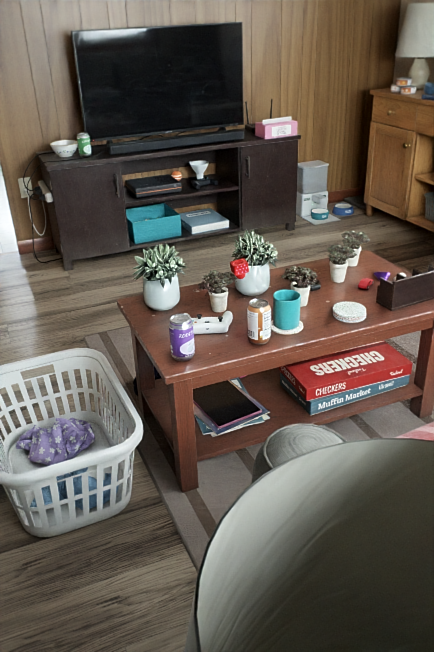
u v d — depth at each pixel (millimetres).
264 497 328
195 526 1720
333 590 435
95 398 2115
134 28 3212
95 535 1709
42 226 3667
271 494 331
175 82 3412
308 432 1105
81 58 3177
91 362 2077
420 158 3543
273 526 355
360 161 4326
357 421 2116
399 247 3561
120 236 3446
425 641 460
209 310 1929
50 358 2053
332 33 3835
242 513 315
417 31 3444
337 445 337
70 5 3218
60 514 1669
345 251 2064
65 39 3279
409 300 1892
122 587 1554
